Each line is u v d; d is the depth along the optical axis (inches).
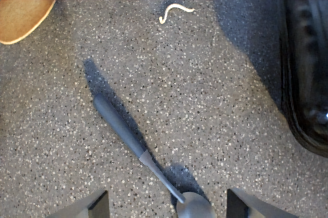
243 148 8.02
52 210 6.39
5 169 6.43
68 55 8.42
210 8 10.15
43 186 6.61
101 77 8.27
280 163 7.99
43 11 8.94
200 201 6.87
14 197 6.17
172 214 6.97
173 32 9.37
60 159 7.04
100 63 8.46
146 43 9.01
